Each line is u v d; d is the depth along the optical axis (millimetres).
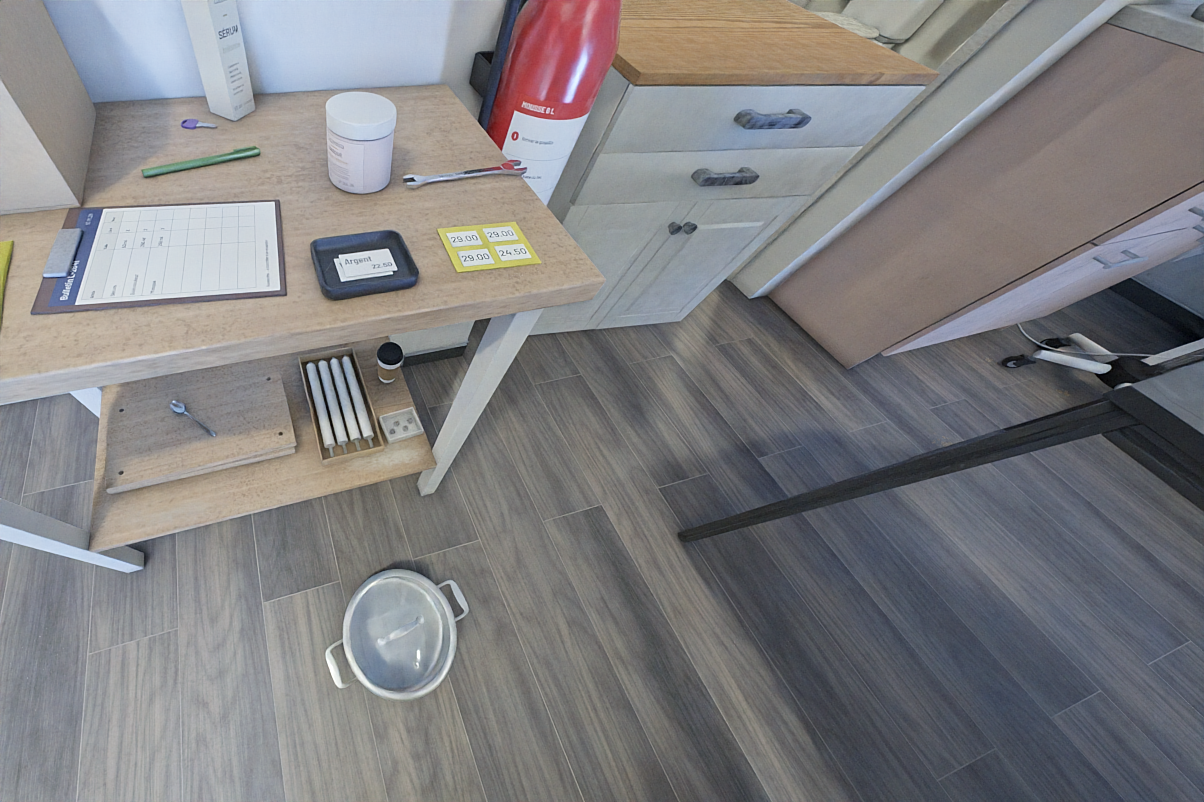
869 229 1329
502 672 904
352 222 439
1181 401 443
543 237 446
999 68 994
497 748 833
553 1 497
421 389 1297
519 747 836
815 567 1071
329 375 984
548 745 841
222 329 349
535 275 411
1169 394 447
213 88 516
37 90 384
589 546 1064
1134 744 904
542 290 401
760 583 1040
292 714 843
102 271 373
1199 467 430
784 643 970
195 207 431
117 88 543
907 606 1032
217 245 401
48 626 899
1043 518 1187
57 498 1047
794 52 873
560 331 1459
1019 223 1063
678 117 843
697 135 886
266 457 867
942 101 1084
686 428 1279
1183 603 1079
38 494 1050
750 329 1535
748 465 1222
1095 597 1073
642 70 764
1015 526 1168
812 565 1073
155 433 853
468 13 578
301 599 957
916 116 1131
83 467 1095
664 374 1392
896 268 1289
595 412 1291
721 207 1075
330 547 1024
